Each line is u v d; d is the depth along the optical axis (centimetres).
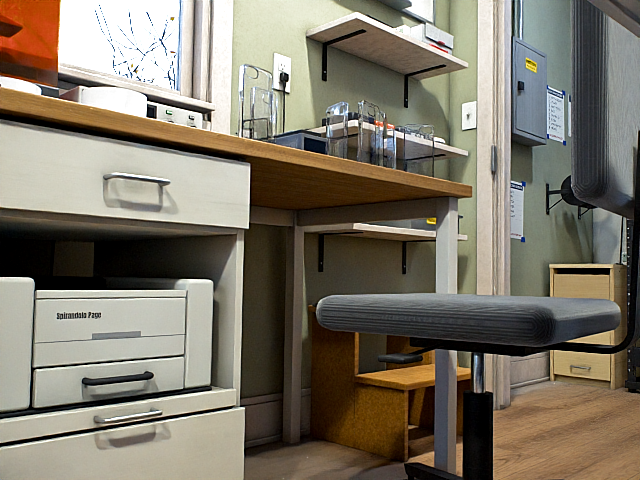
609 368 304.8
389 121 243.8
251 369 193.4
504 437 207.0
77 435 88.4
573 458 183.9
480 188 258.6
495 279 253.7
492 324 95.2
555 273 328.8
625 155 99.3
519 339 93.3
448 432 154.6
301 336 198.2
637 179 102.4
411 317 103.6
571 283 320.0
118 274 140.9
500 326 94.5
